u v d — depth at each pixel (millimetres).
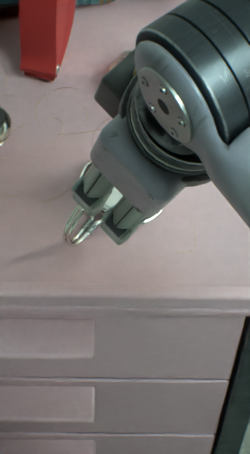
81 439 992
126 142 573
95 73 871
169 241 793
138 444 1003
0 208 804
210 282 777
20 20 817
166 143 526
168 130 505
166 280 777
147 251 788
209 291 752
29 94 858
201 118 472
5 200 808
